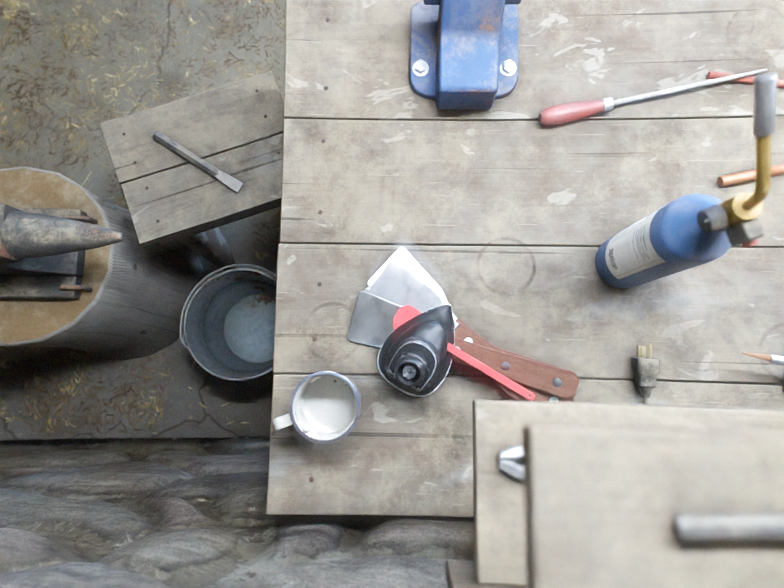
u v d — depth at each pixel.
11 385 1.744
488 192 0.882
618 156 0.887
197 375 1.743
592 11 0.916
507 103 0.899
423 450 0.835
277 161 1.253
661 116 0.895
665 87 0.900
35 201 1.296
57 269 1.229
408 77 0.905
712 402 0.842
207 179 1.249
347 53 0.911
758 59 0.903
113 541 0.820
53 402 1.737
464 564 0.583
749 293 0.860
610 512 0.315
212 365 1.545
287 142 0.894
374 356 0.852
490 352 0.804
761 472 0.317
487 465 0.541
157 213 1.240
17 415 1.734
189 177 1.250
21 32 1.874
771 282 0.862
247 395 1.735
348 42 0.913
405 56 0.909
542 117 0.874
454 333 0.808
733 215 0.567
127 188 1.247
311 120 0.898
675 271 0.702
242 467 1.278
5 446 1.646
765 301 0.859
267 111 1.267
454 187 0.883
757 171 0.530
